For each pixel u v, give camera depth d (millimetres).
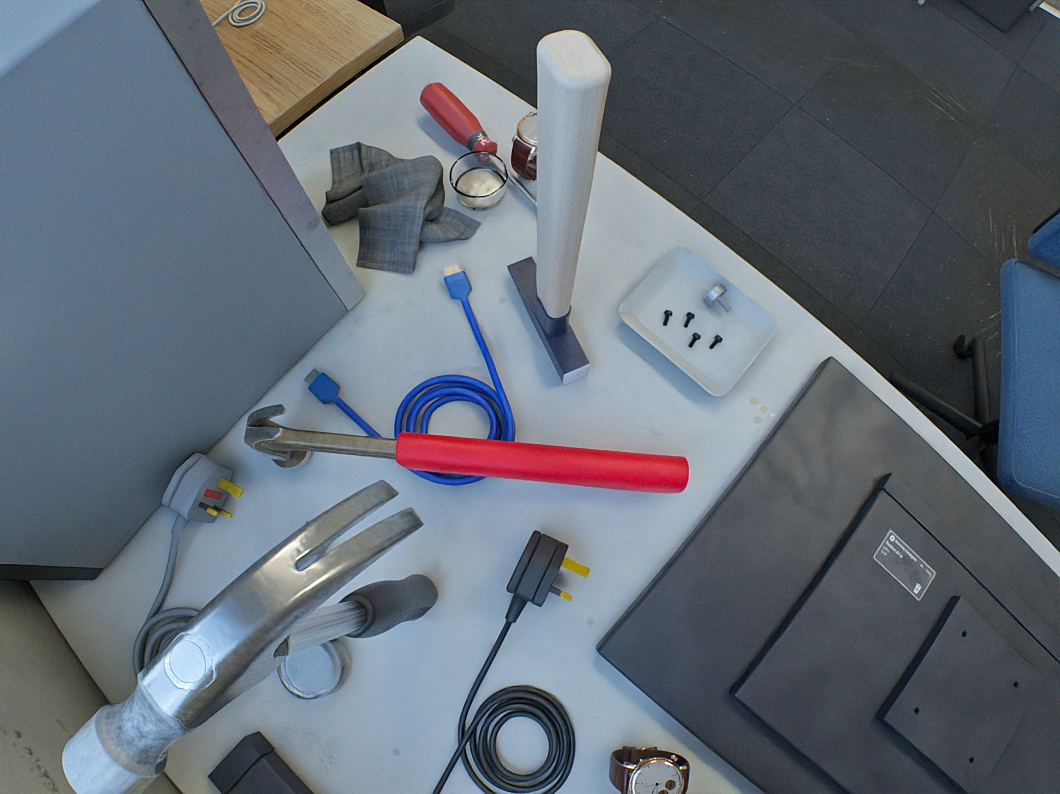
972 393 1251
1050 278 834
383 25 616
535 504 465
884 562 417
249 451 477
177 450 427
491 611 442
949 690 376
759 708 389
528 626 439
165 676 130
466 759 406
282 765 395
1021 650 392
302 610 144
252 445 395
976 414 1135
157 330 328
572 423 484
